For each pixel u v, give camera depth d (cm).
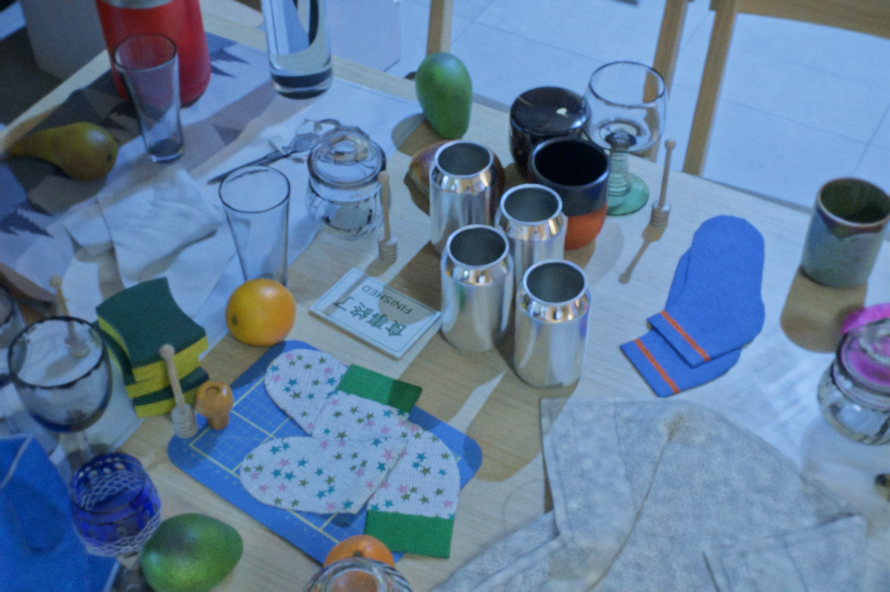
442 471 109.4
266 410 114.6
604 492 106.4
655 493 107.8
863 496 108.1
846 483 109.0
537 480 109.4
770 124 258.6
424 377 117.6
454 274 112.6
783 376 117.4
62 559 101.7
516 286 120.6
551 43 279.0
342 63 152.1
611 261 128.2
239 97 147.4
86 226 131.3
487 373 117.9
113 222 130.6
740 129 257.5
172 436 113.0
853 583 100.4
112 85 149.2
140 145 141.3
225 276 126.3
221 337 121.2
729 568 102.2
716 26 169.7
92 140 132.9
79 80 150.0
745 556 102.9
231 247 128.8
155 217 130.1
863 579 101.1
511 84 268.7
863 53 275.4
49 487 107.7
